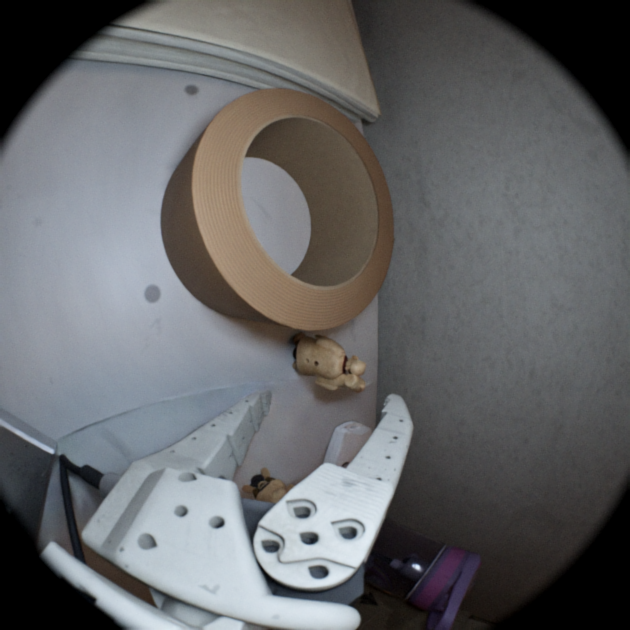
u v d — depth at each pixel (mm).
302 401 171
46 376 66
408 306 220
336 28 109
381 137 201
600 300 93
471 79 116
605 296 90
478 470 177
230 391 135
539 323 136
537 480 130
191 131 100
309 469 183
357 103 132
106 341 89
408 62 148
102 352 87
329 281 121
